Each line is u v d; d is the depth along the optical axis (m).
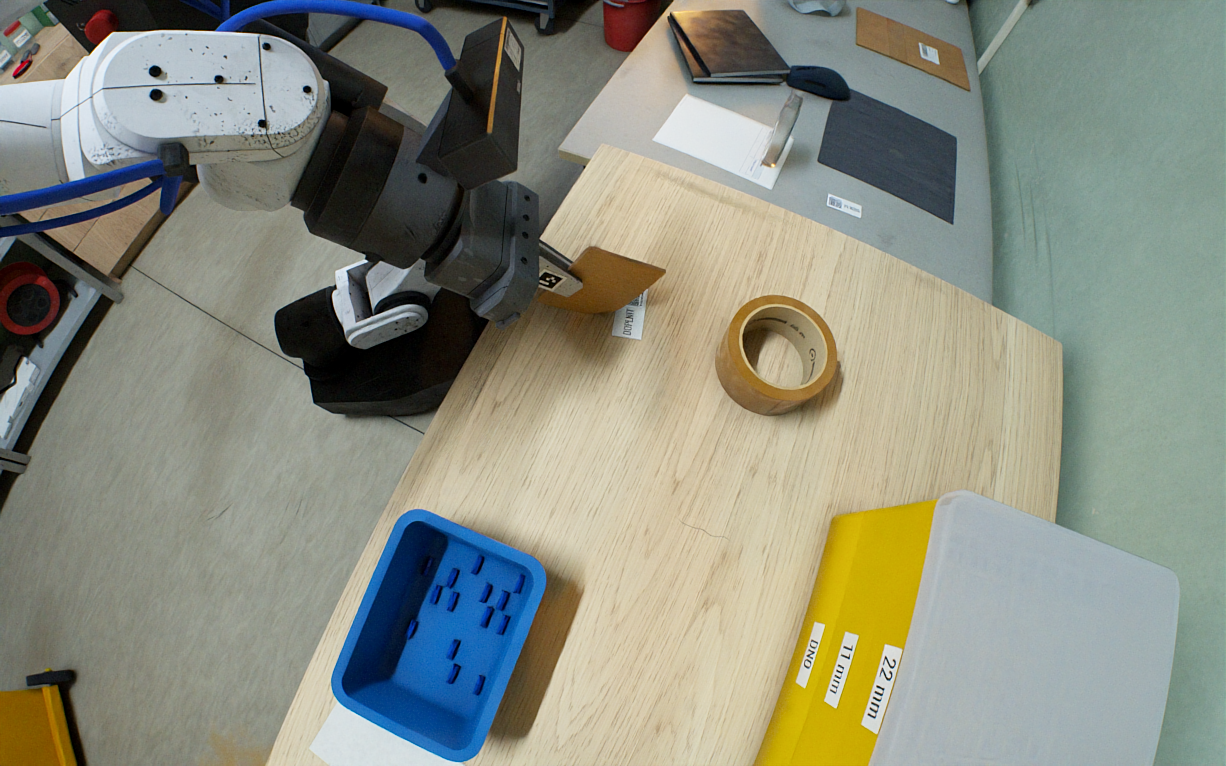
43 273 1.140
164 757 0.849
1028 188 0.644
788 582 0.364
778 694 0.330
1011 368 0.446
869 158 0.738
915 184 0.723
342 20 1.838
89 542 1.048
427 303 1.082
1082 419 0.414
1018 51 0.754
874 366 0.439
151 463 1.163
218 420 1.230
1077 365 0.447
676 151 0.715
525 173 1.602
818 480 0.396
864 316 0.459
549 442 0.400
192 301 1.374
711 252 0.477
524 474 0.389
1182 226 0.323
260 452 1.205
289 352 1.002
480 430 0.401
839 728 0.236
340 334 1.021
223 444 1.204
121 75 0.133
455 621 0.339
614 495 0.386
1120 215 0.422
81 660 0.908
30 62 0.776
